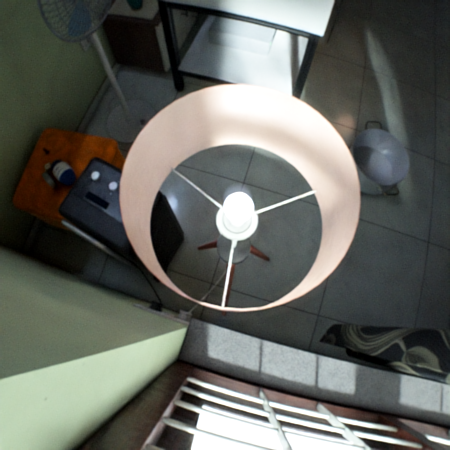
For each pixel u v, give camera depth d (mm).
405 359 596
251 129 751
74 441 226
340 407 778
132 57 1926
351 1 2332
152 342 448
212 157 1902
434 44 2225
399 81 2096
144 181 676
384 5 2335
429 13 2329
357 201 546
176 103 594
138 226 641
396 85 2085
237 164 1891
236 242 983
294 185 1859
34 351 179
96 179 1090
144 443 292
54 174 1349
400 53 2178
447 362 468
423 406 798
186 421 561
